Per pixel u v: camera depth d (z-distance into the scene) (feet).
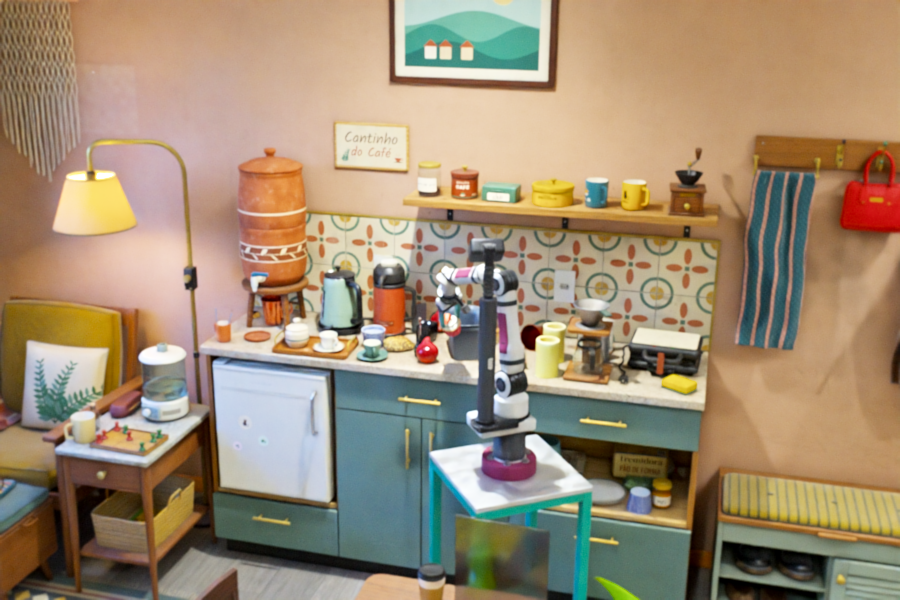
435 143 12.432
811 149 11.259
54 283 14.485
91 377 13.428
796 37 11.036
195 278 13.210
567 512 12.873
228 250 13.601
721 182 11.676
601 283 12.354
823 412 12.125
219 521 13.015
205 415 12.812
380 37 12.236
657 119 11.663
